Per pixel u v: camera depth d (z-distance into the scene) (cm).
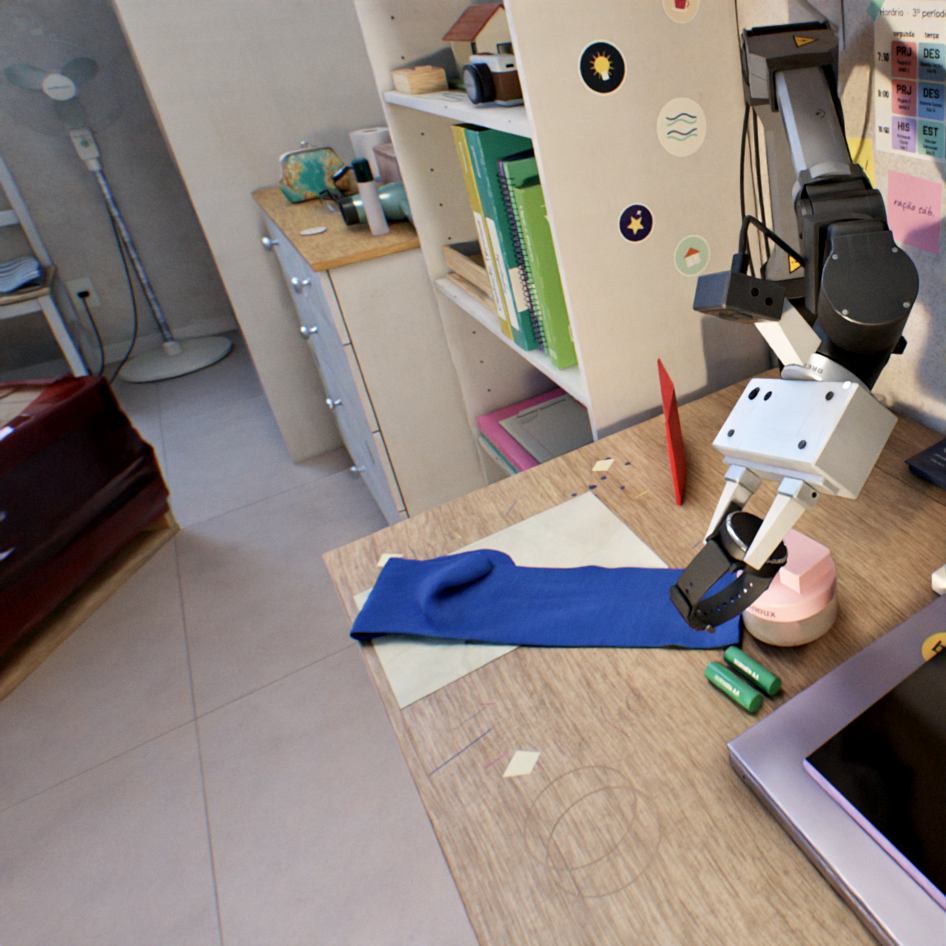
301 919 122.5
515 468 151.6
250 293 227.6
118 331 334.6
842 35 85.8
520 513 85.3
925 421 95.0
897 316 47.8
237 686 166.5
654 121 96.2
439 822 53.9
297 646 175.6
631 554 77.5
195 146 211.1
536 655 66.8
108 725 160.0
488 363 163.8
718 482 87.5
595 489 88.2
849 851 47.7
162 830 138.1
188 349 331.3
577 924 47.3
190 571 202.9
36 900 128.7
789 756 53.8
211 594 194.0
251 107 216.0
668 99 96.5
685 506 84.0
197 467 250.2
